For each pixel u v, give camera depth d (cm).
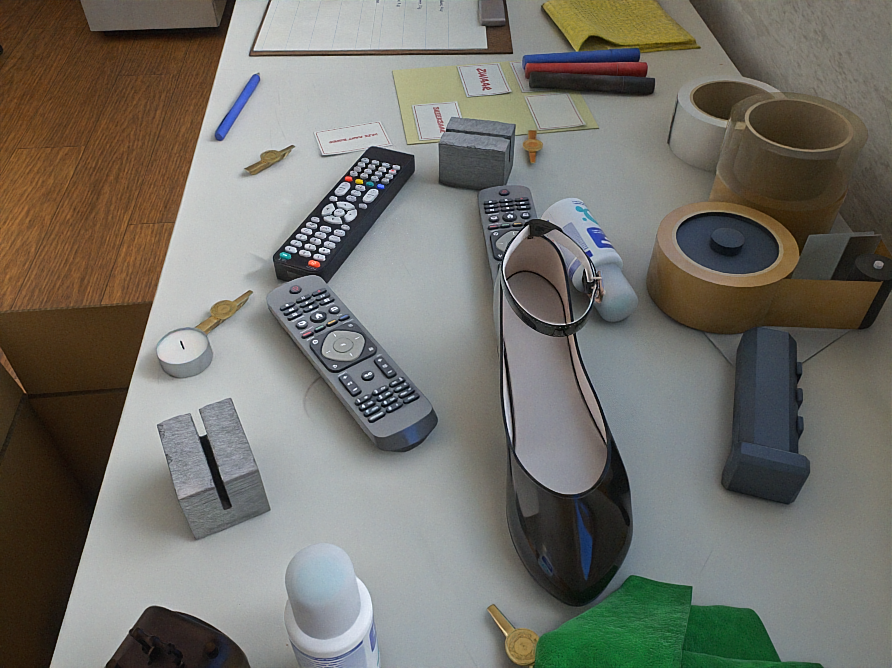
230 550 47.7
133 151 217.7
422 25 98.1
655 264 60.9
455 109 84.0
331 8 102.0
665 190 73.4
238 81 89.4
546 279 56.4
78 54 259.3
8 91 242.2
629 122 82.0
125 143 220.7
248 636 43.9
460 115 83.1
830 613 44.5
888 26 69.0
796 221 63.7
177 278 65.5
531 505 45.7
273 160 76.2
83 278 180.2
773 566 46.5
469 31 96.8
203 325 60.5
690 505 49.5
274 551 47.6
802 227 64.1
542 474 50.0
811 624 44.0
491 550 47.4
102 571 46.9
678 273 58.2
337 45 94.5
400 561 47.0
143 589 46.0
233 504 47.2
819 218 63.8
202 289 64.5
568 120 82.1
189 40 265.9
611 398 55.7
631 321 61.2
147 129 225.8
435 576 46.3
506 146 70.3
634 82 84.9
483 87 87.3
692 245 60.3
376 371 55.2
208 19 260.7
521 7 102.5
